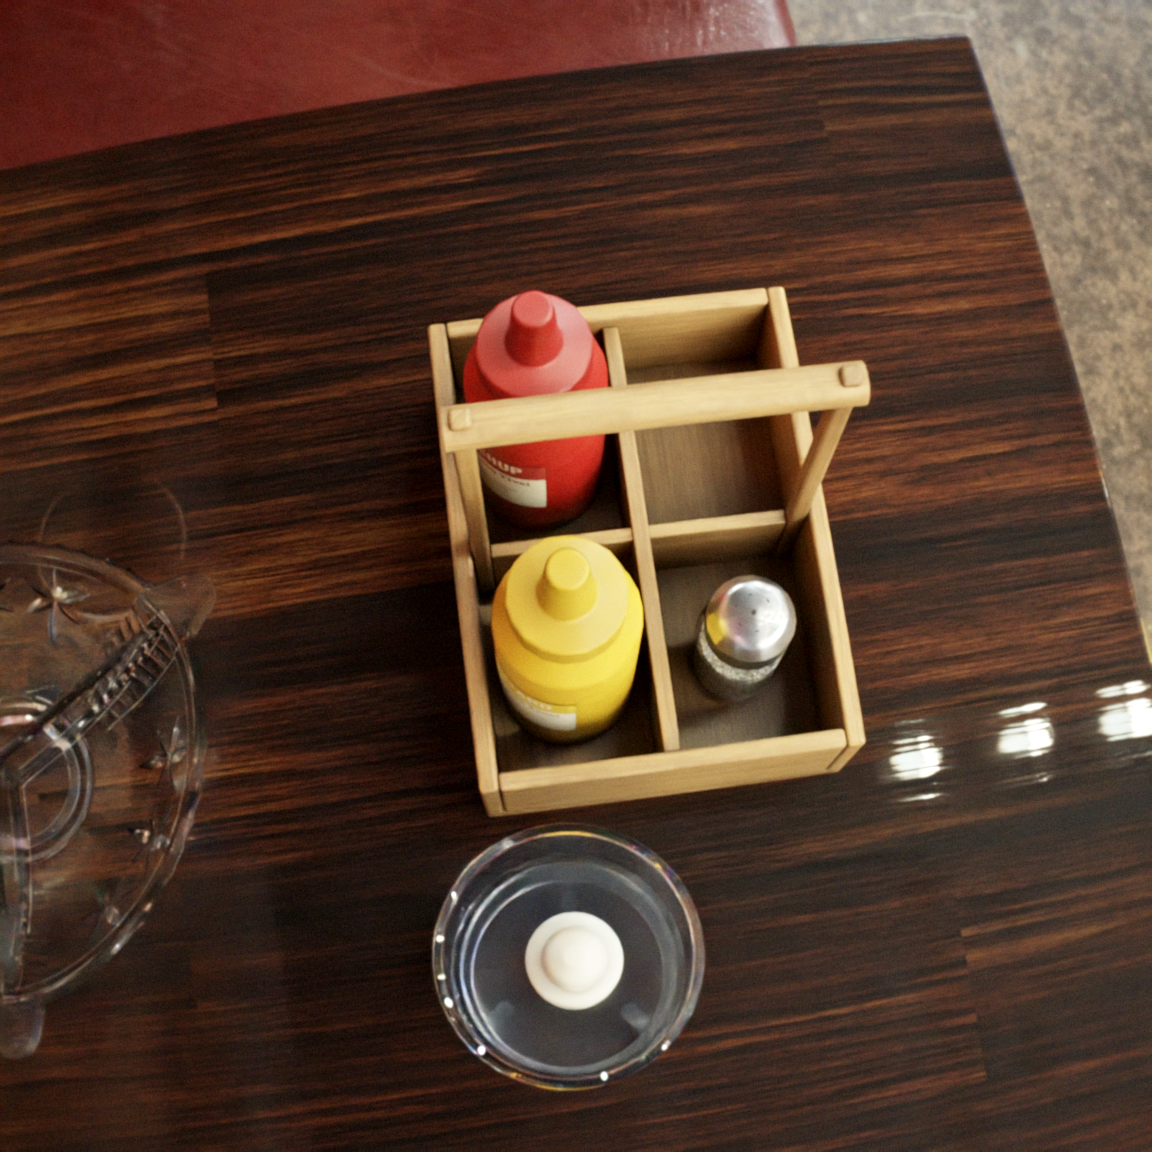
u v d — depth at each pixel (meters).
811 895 0.737
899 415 0.799
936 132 0.843
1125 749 0.754
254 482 0.790
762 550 0.758
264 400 0.801
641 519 0.719
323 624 0.771
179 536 0.782
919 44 0.858
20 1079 0.712
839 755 0.709
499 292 0.816
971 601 0.774
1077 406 0.801
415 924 0.734
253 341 0.809
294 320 0.812
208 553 0.780
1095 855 0.741
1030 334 0.811
